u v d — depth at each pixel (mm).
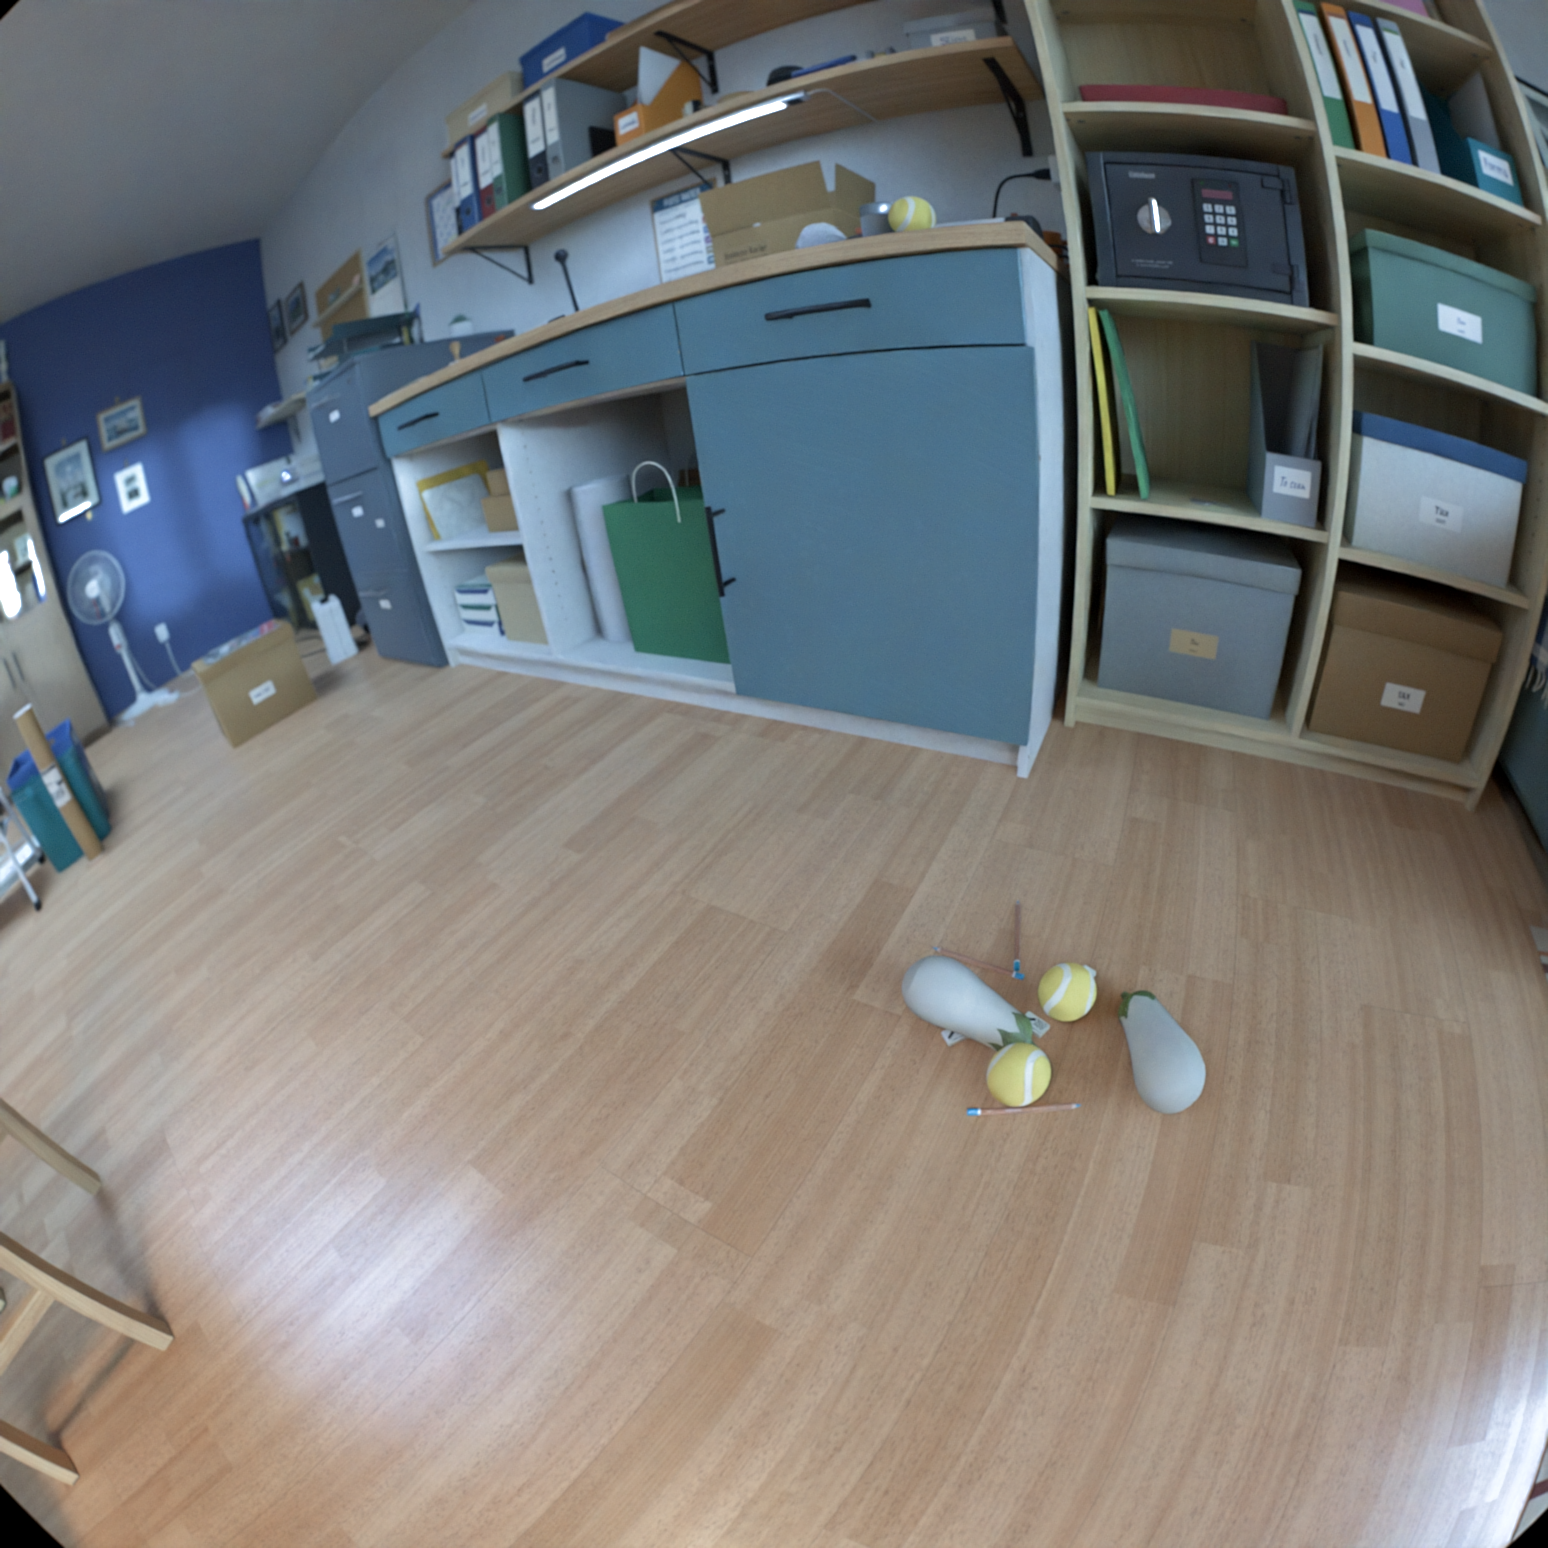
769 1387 381
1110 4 552
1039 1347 376
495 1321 428
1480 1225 271
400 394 1365
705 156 1169
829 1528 256
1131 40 632
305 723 1742
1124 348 1068
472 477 1796
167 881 1079
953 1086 631
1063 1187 508
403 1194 542
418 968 850
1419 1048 487
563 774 1276
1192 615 1012
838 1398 367
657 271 1503
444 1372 370
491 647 1752
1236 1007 630
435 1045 729
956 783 1098
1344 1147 436
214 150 1184
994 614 949
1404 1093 451
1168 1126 533
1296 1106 499
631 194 1374
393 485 1634
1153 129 626
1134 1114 555
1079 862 893
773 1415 357
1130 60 667
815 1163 576
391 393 1533
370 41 1051
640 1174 578
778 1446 330
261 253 2354
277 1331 359
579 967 838
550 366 1115
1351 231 648
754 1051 704
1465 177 315
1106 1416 301
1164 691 1110
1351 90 334
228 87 840
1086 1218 474
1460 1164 344
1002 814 1011
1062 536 1051
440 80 1331
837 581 1062
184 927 940
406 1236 498
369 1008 783
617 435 1602
